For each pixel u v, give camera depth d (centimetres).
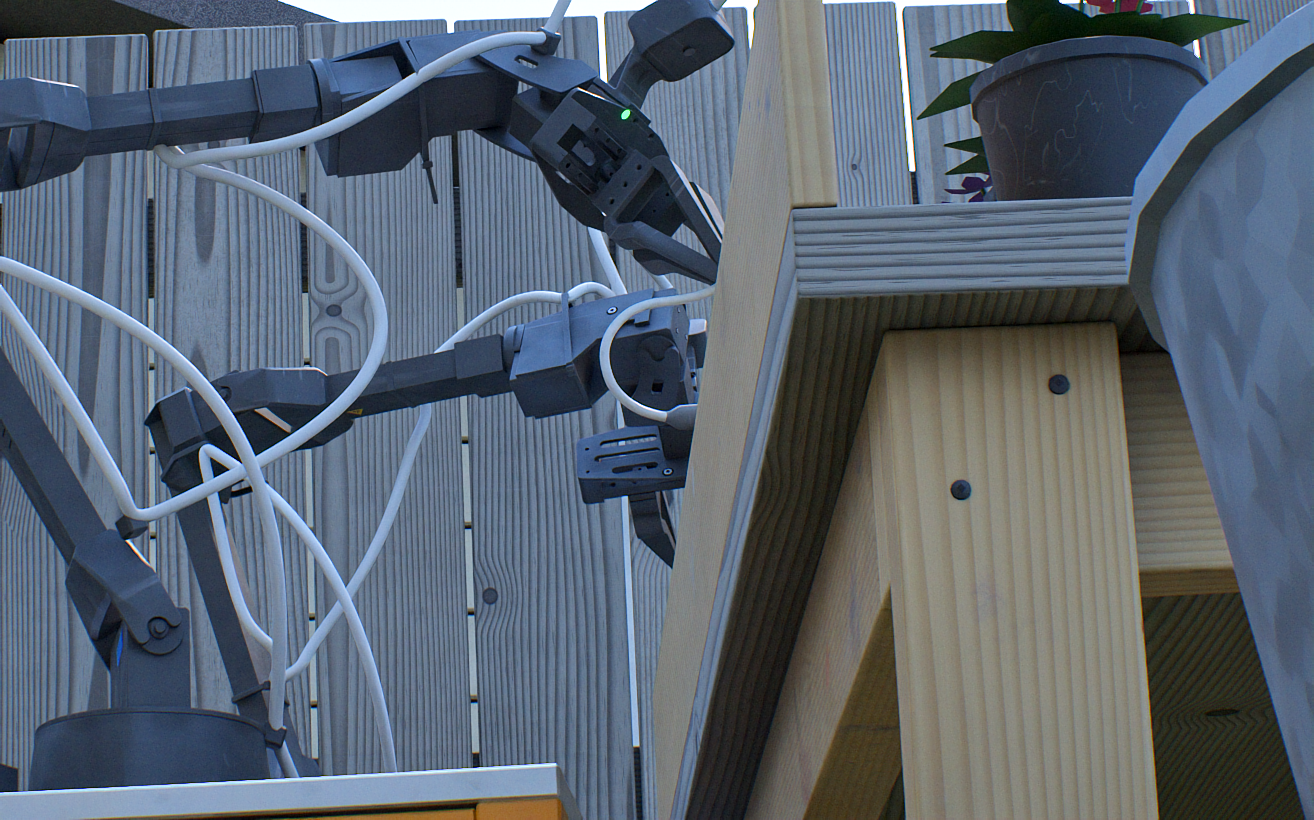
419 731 340.2
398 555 346.3
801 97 140.2
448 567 345.8
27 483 203.8
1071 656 135.8
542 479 348.8
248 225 358.3
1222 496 98.9
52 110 207.0
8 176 214.7
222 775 193.6
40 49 365.2
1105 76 146.8
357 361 353.2
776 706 196.8
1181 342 99.8
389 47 216.2
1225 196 93.2
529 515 347.6
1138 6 150.5
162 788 173.8
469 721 340.6
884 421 141.1
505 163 360.4
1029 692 135.3
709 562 192.6
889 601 143.1
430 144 361.2
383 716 241.0
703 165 360.1
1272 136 90.8
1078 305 139.0
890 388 139.7
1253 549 95.7
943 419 139.2
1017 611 136.4
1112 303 138.9
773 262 147.1
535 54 214.9
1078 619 136.3
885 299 137.6
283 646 198.9
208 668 342.5
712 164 360.1
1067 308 139.3
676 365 250.9
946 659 135.8
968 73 363.3
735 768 210.6
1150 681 195.5
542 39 214.4
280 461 349.7
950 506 137.9
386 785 172.6
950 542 137.4
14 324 200.4
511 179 359.8
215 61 364.6
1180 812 228.6
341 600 241.8
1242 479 95.3
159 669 196.4
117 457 350.0
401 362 257.0
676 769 230.6
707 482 192.2
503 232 357.8
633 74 212.0
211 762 193.5
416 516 347.6
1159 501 141.8
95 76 364.1
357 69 215.1
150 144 213.2
